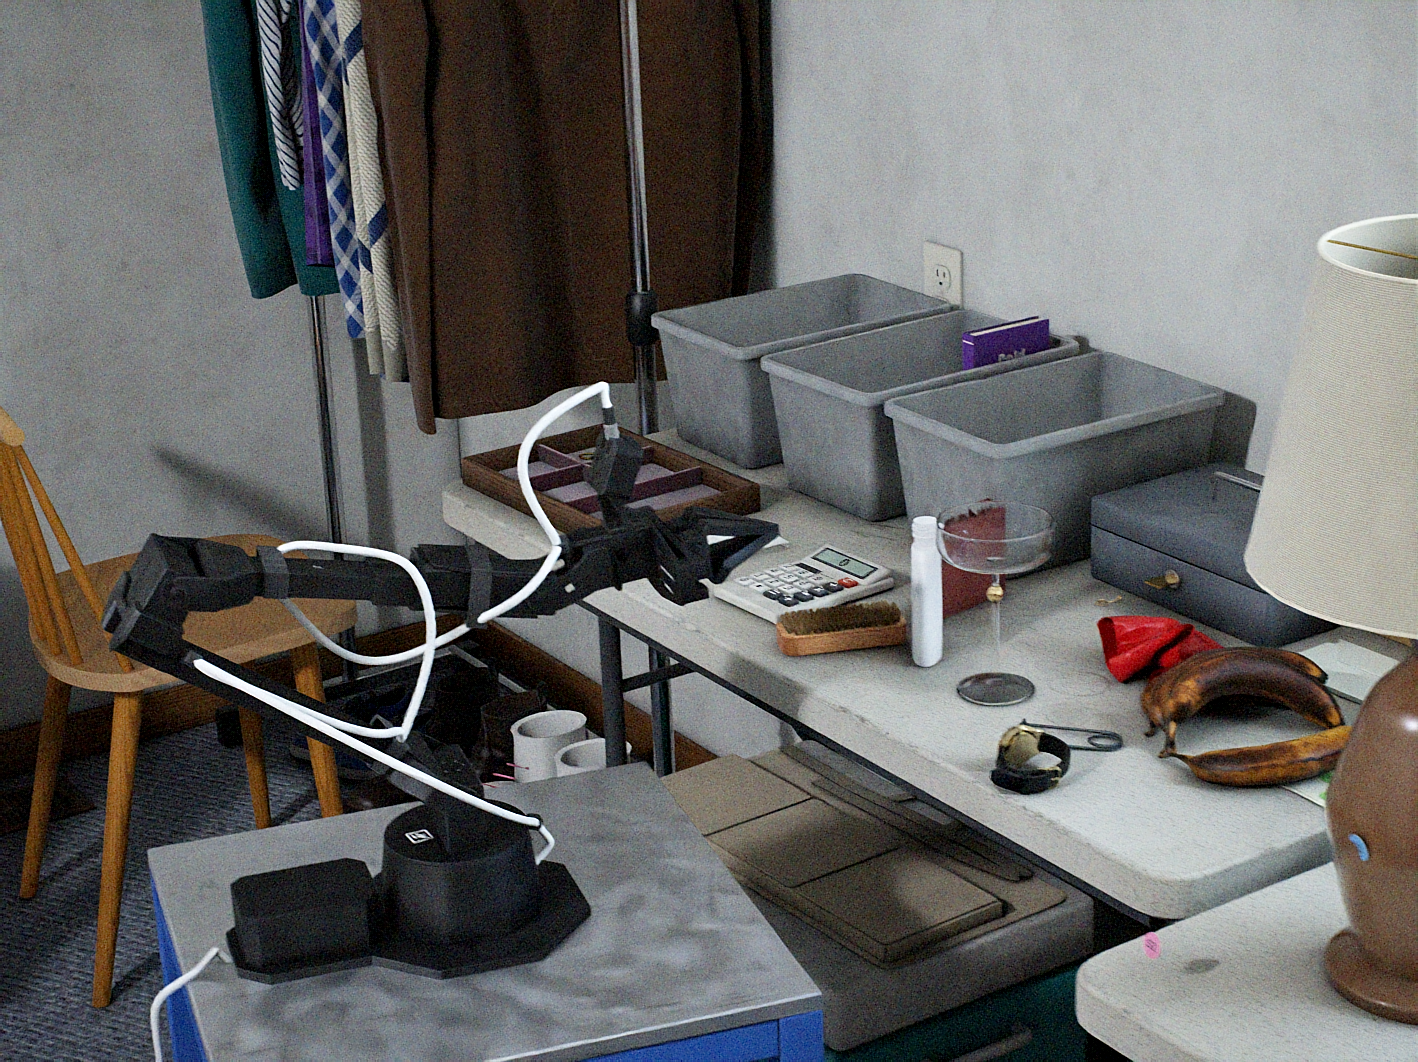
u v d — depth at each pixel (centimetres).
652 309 316.3
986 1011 271.0
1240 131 265.1
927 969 264.6
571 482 292.2
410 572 210.9
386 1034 206.7
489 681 388.3
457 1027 207.3
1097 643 245.3
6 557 394.8
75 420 395.1
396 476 428.3
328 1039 206.3
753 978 212.7
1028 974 273.0
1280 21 257.1
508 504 288.3
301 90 356.4
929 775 224.3
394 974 215.6
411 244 309.9
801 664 243.4
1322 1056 176.4
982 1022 271.1
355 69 311.5
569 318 331.0
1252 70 261.8
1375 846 176.5
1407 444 162.2
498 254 316.6
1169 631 233.7
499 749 378.3
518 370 321.8
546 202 324.8
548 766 362.9
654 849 235.0
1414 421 161.8
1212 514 252.3
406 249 310.5
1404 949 179.4
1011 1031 274.0
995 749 224.2
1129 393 279.9
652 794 245.7
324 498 422.0
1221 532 247.5
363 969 216.6
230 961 218.6
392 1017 209.1
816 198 330.9
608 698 307.1
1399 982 181.1
